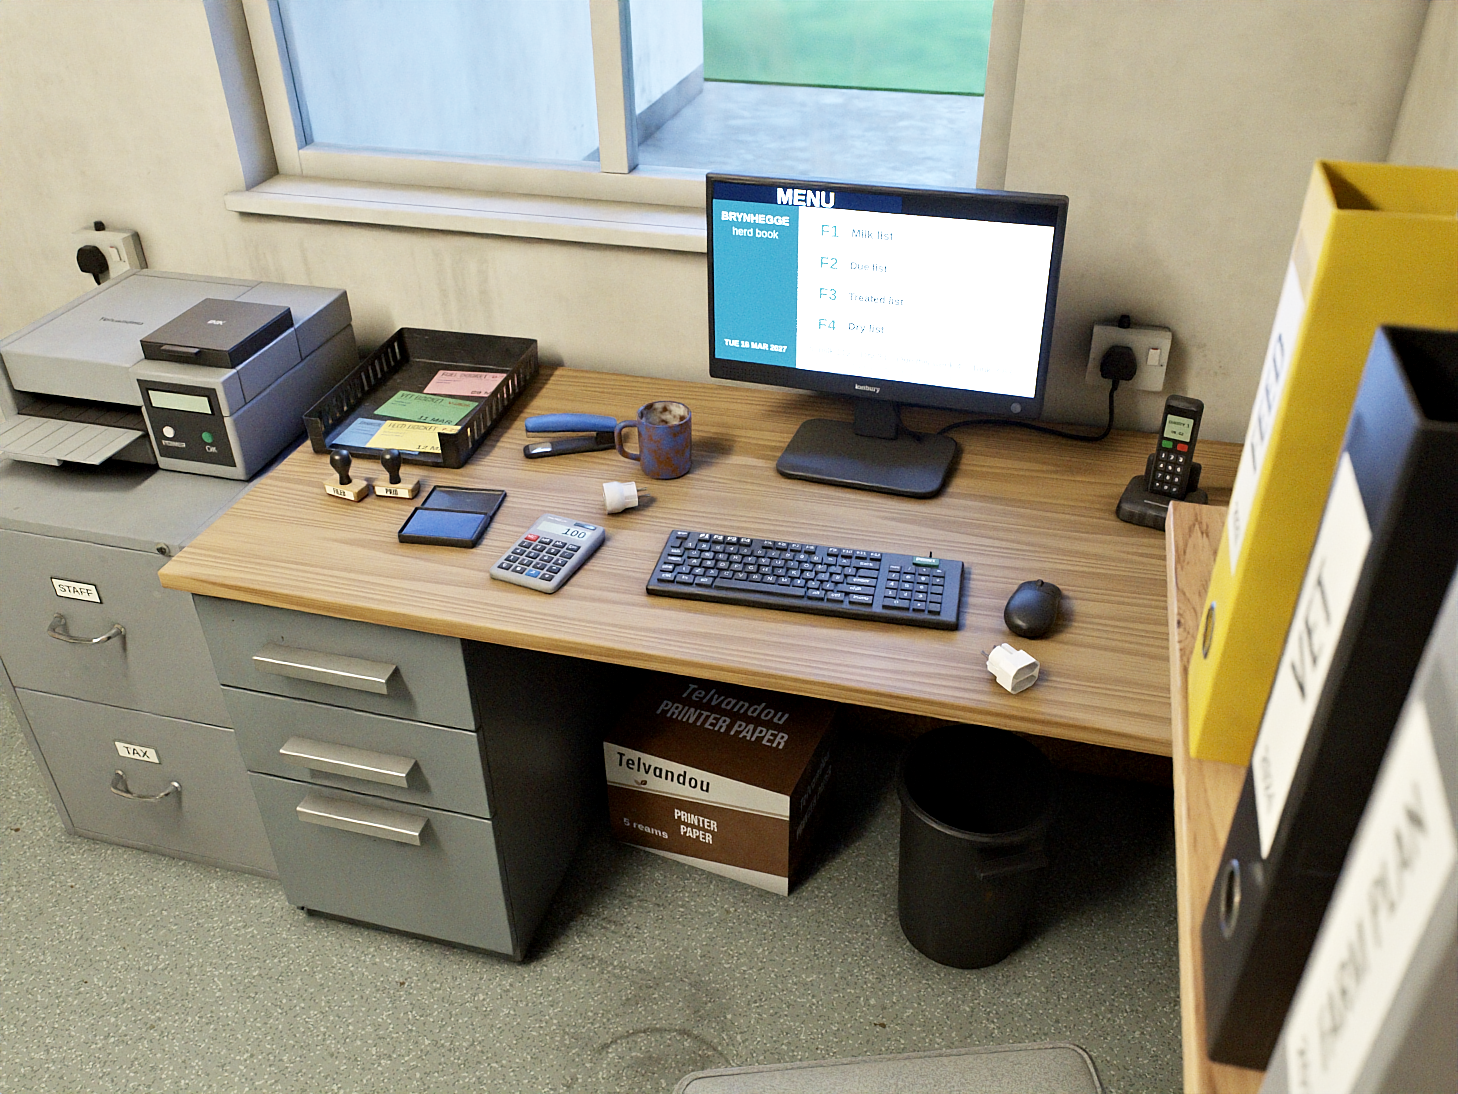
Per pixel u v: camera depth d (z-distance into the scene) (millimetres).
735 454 1906
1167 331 1855
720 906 2105
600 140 2056
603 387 2103
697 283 2037
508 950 1955
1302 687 466
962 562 1630
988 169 1914
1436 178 580
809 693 1471
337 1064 1865
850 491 1812
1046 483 1825
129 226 2277
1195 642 792
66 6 2068
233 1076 1850
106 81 2125
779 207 1723
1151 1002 1939
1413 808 328
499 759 1786
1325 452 588
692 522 1747
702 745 2089
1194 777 692
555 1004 1948
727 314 1827
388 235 2143
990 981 1975
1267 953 502
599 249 2051
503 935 1937
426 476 1861
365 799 1843
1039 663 1432
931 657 1491
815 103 6470
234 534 1733
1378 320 549
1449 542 389
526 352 2070
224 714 1948
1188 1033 567
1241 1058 540
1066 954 2016
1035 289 1655
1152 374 1867
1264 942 499
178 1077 1850
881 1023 1913
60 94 2164
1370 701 427
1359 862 370
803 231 1727
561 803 2074
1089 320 1897
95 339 1932
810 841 2189
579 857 2199
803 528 1731
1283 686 498
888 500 1790
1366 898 357
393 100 3706
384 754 1771
